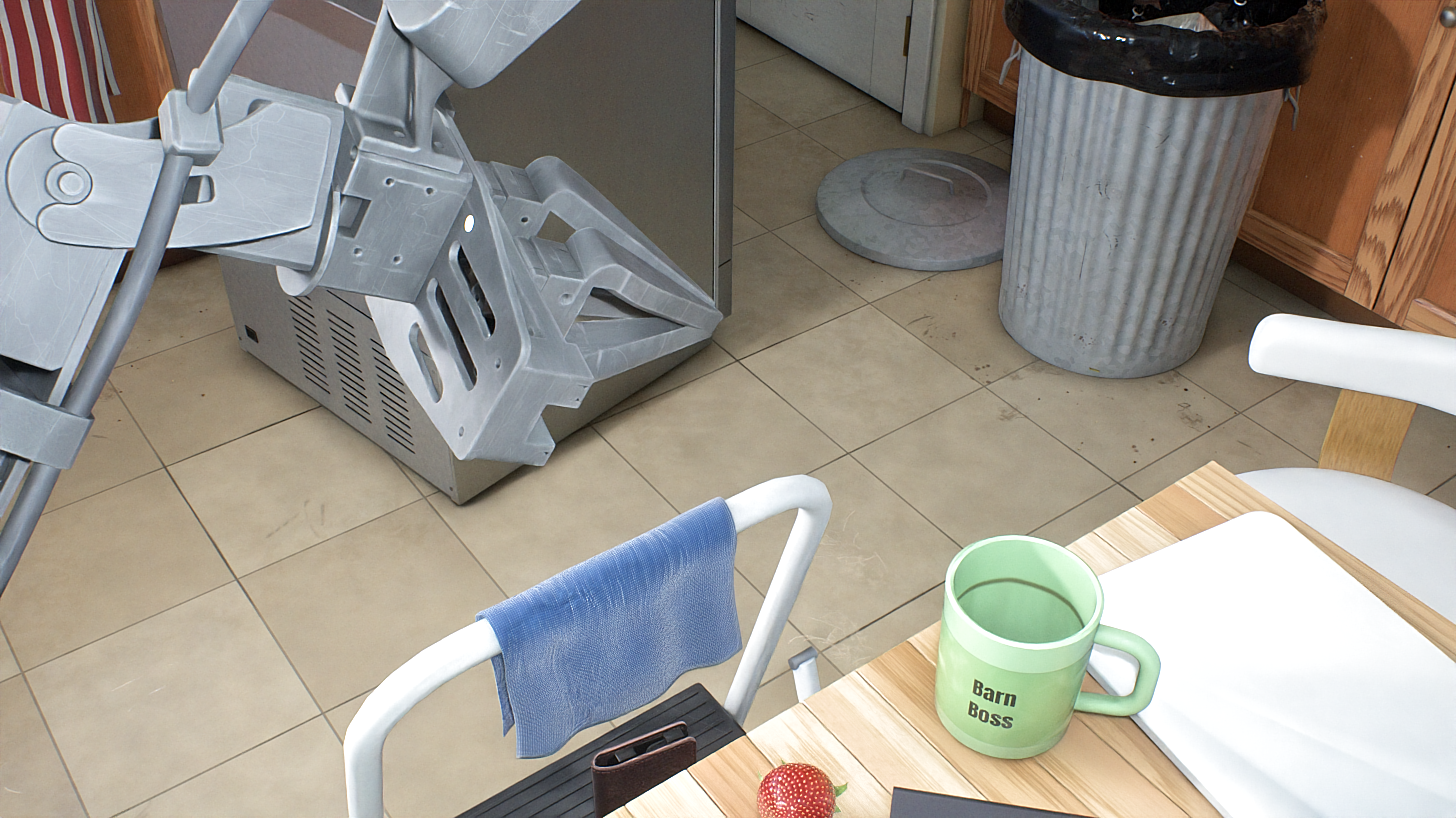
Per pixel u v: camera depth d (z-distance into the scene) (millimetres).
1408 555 1520
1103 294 2416
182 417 2421
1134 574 896
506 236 426
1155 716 811
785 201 2978
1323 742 798
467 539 2204
